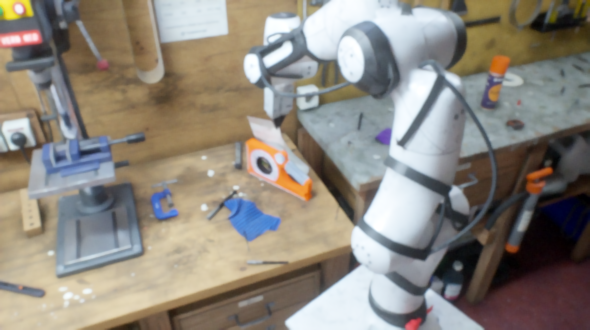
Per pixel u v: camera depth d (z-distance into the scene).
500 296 2.127
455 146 0.666
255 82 1.006
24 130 1.266
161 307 1.079
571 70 1.952
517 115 1.626
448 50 0.679
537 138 1.516
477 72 1.924
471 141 1.484
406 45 0.639
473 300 2.064
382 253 0.727
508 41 1.890
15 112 1.282
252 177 1.472
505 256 2.335
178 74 1.415
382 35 0.629
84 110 1.364
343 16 0.739
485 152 1.447
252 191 1.413
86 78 1.313
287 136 1.679
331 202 1.368
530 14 1.852
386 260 0.729
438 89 0.620
